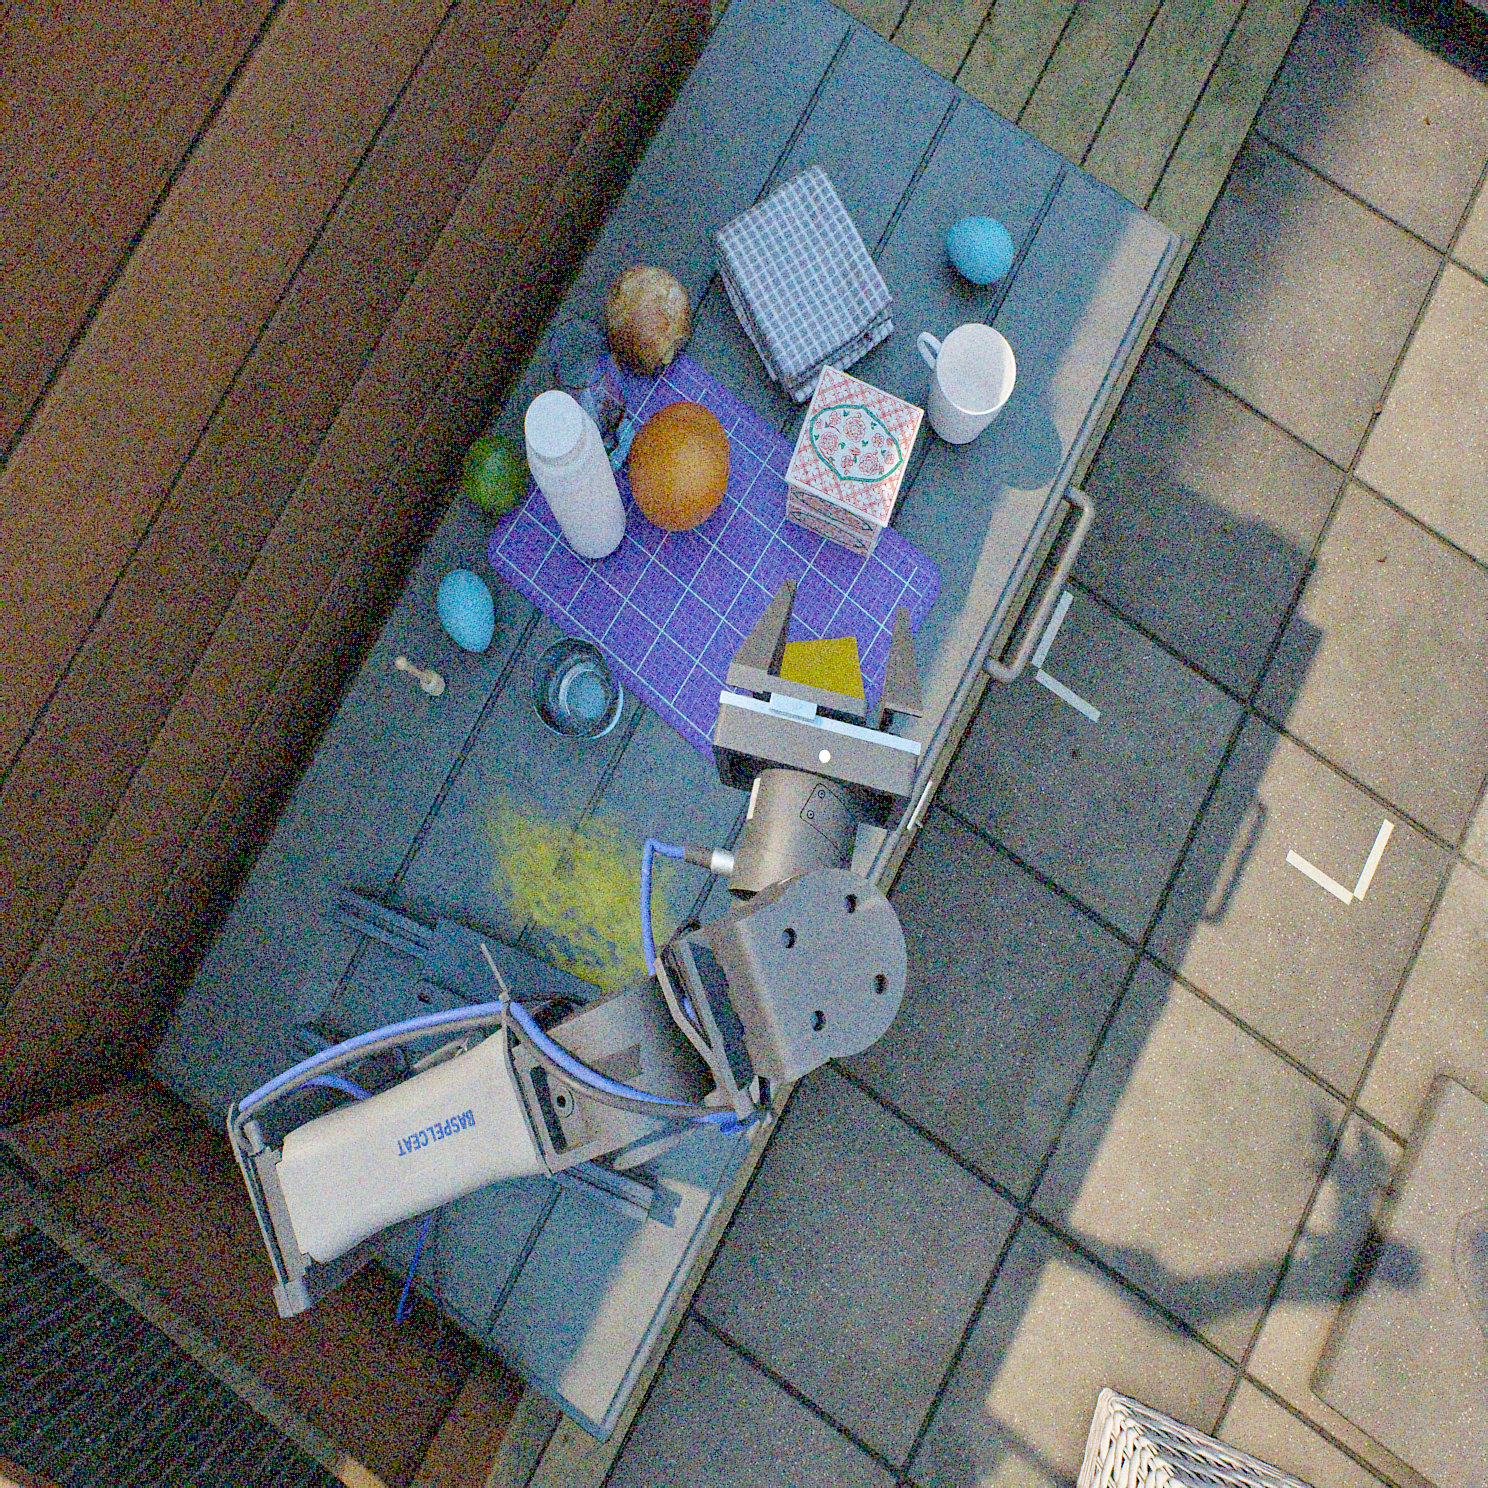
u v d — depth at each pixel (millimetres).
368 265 855
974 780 1625
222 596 878
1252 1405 1515
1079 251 1057
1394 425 1692
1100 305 1050
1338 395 1699
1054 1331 1527
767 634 470
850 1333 1529
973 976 1590
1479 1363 1483
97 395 652
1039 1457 1506
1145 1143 1559
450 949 939
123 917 962
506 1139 409
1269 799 1620
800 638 1007
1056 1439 1509
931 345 965
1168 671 1645
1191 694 1640
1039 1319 1529
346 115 747
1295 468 1684
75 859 852
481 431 1219
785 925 348
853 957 351
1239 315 1716
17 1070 914
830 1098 1569
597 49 1044
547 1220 947
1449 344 1709
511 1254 943
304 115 708
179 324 689
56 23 520
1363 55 1772
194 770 962
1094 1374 1520
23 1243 843
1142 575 1664
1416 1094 1567
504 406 1040
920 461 1037
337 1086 510
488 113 915
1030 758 1629
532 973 937
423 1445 846
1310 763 1627
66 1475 822
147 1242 841
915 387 1040
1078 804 1620
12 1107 934
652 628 1008
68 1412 826
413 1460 823
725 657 1005
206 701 928
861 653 1005
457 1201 949
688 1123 394
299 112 702
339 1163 452
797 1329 1530
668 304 993
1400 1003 1583
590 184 1176
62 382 623
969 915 1601
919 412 916
